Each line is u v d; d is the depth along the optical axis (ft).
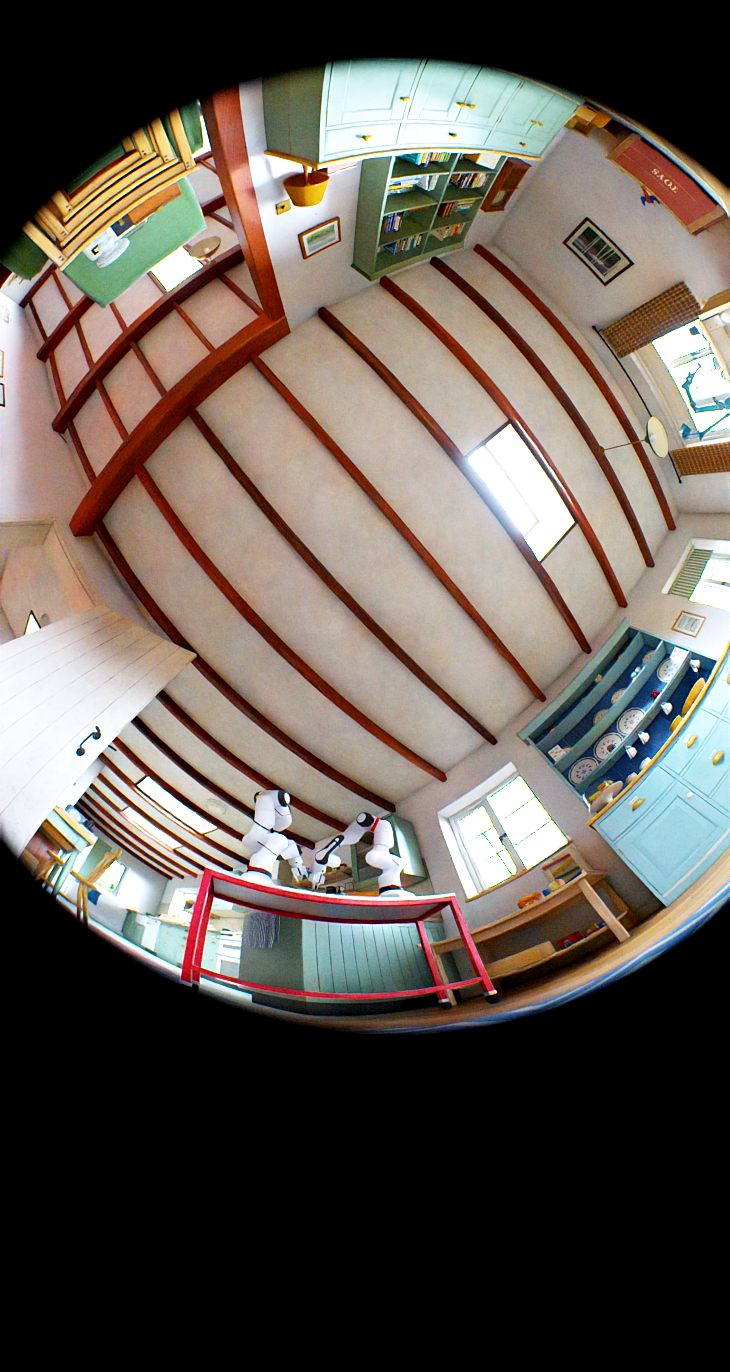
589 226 3.894
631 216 2.532
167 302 5.987
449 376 7.305
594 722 6.176
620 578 8.757
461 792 7.220
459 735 8.247
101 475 5.304
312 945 1.455
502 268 6.999
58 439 5.734
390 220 3.768
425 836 6.303
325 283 5.557
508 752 7.521
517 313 7.446
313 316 6.605
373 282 6.653
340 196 2.936
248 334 5.658
